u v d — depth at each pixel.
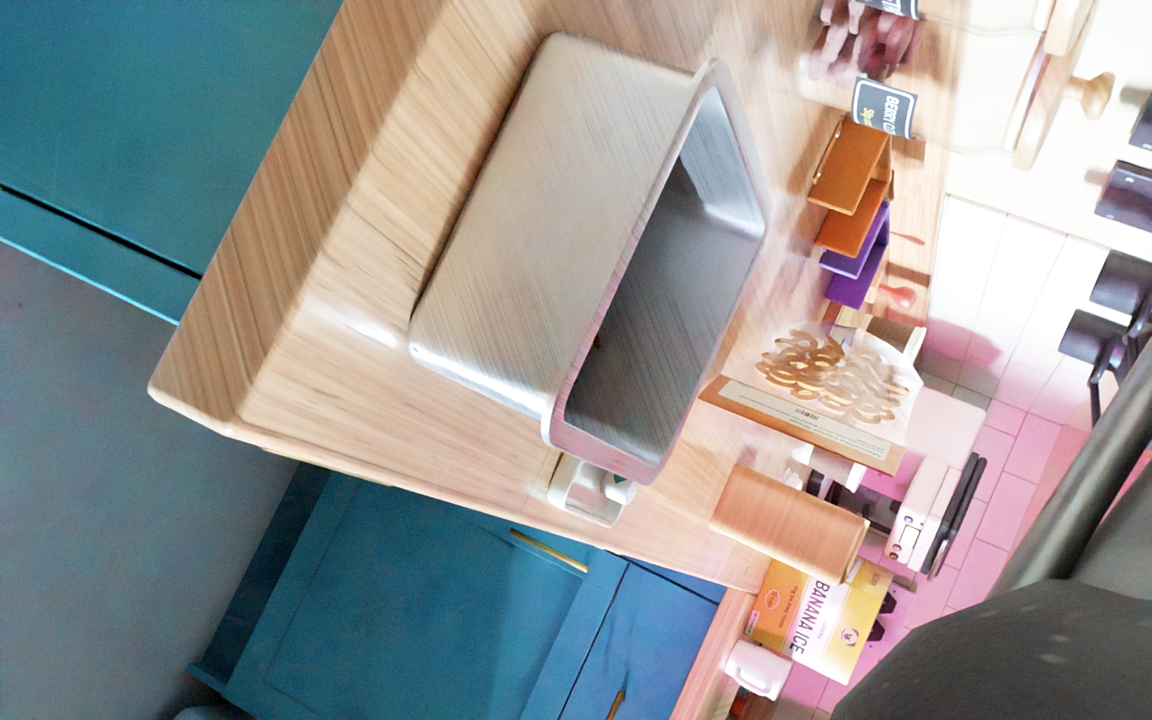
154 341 1.718
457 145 0.438
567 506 0.704
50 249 0.430
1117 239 1.379
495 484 0.617
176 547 1.974
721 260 0.627
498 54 0.439
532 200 0.448
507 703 1.971
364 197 0.394
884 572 2.031
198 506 1.985
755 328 1.081
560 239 0.441
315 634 2.088
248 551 2.191
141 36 0.438
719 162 0.544
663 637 1.920
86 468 1.692
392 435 0.483
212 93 0.424
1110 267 1.015
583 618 1.962
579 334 0.423
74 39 0.447
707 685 1.860
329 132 0.393
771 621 1.979
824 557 1.223
